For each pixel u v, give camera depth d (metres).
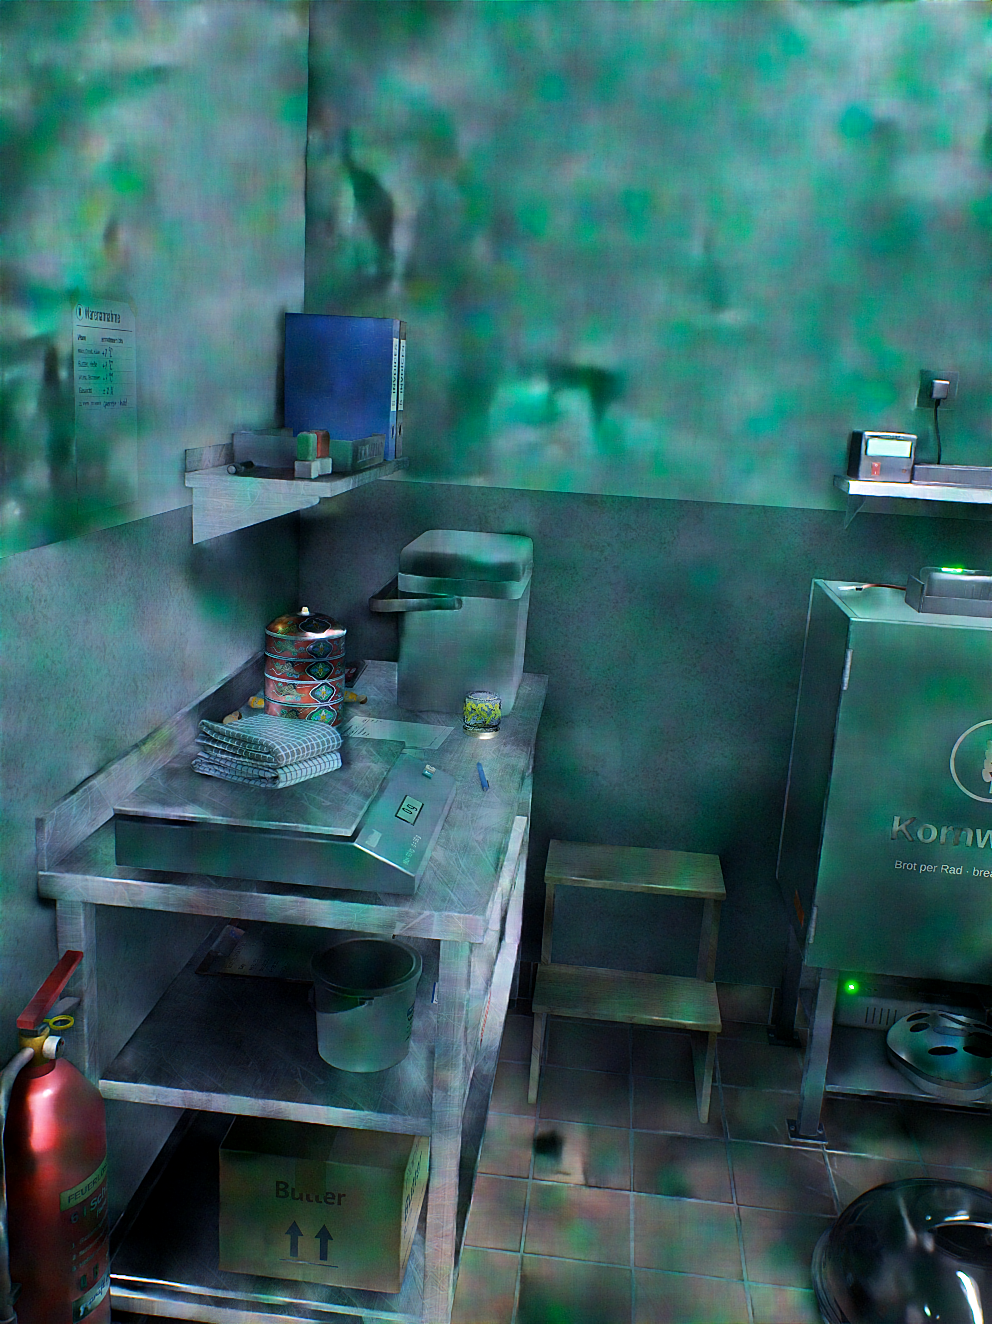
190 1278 1.809
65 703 1.655
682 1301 2.072
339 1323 1.741
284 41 2.398
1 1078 1.348
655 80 2.509
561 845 2.827
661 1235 2.230
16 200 1.416
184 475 2.040
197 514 2.079
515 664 2.476
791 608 2.738
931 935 2.377
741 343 2.614
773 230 2.553
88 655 1.717
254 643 2.530
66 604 1.633
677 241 2.579
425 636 2.417
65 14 1.497
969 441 2.610
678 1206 2.312
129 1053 1.797
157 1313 1.770
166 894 1.584
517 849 2.660
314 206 2.645
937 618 2.301
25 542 1.505
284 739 1.707
